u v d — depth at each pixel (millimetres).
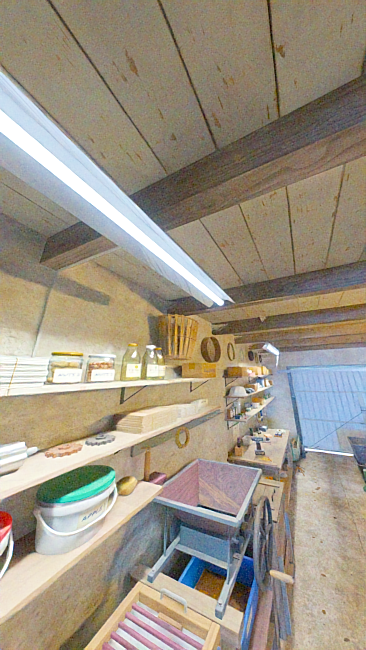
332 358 4192
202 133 505
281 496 1549
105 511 696
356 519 2049
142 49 373
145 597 784
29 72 399
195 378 1381
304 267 1159
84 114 465
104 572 844
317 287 1158
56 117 469
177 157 560
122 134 504
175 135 508
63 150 349
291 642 1123
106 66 393
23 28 349
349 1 329
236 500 1218
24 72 399
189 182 550
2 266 716
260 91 432
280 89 430
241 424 2743
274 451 2283
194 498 1261
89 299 1003
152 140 518
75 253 760
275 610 1130
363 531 1894
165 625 700
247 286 1357
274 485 1678
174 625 709
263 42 368
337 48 377
